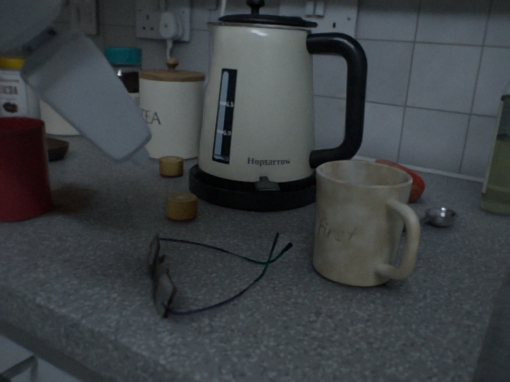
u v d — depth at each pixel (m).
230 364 0.316
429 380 0.311
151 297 0.388
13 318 0.402
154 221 0.540
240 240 0.503
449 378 0.314
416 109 0.791
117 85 0.347
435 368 0.323
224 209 0.587
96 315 0.361
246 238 0.508
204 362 0.316
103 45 1.127
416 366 0.324
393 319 0.376
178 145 0.781
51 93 0.338
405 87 0.792
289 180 0.598
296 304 0.390
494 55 0.714
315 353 0.331
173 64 0.780
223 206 0.597
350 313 0.381
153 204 0.591
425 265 0.469
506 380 0.311
